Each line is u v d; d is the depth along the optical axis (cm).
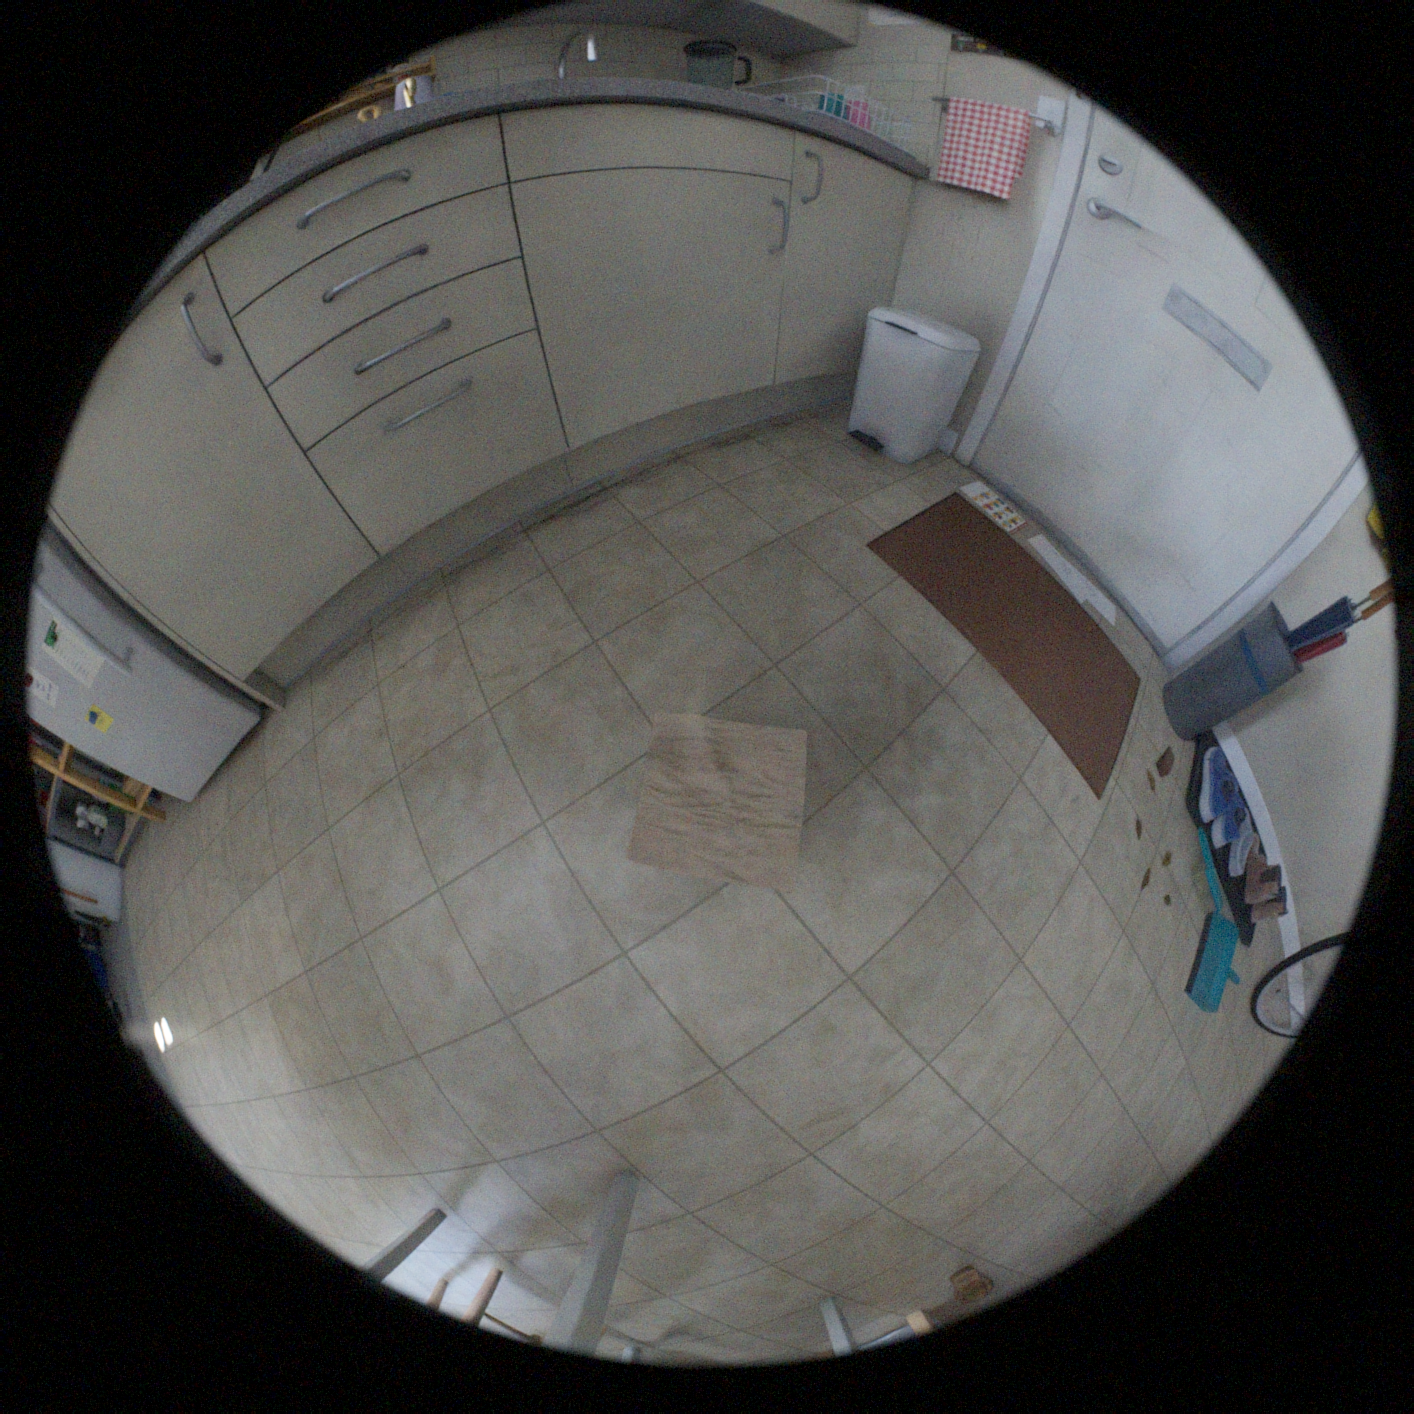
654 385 72.7
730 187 38.2
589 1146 29.2
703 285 57.0
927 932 45.7
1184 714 54.0
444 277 31.2
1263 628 28.3
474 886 48.6
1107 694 62.8
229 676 43.8
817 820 54.6
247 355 16.7
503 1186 21.6
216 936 30.4
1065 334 48.3
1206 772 49.2
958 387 78.0
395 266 24.5
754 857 52.1
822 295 71.0
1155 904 39.8
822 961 44.9
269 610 46.2
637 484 90.1
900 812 54.6
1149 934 37.1
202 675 37.8
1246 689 34.3
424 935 43.8
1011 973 40.5
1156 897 40.5
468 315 39.1
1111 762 55.4
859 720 61.8
